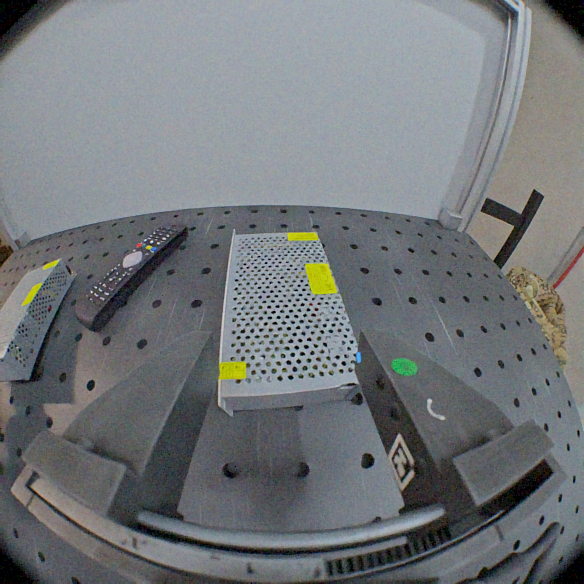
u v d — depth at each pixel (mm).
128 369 165
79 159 245
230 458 129
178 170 317
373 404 79
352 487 117
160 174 315
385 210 404
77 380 145
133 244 296
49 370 142
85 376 150
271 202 385
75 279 238
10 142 132
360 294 246
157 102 220
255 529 93
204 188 350
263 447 137
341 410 159
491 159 261
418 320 224
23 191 231
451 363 187
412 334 211
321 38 173
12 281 223
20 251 296
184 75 198
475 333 213
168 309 216
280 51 189
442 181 348
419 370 70
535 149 580
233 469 132
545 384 153
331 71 215
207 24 139
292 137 297
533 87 366
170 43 150
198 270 259
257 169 335
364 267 280
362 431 147
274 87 234
